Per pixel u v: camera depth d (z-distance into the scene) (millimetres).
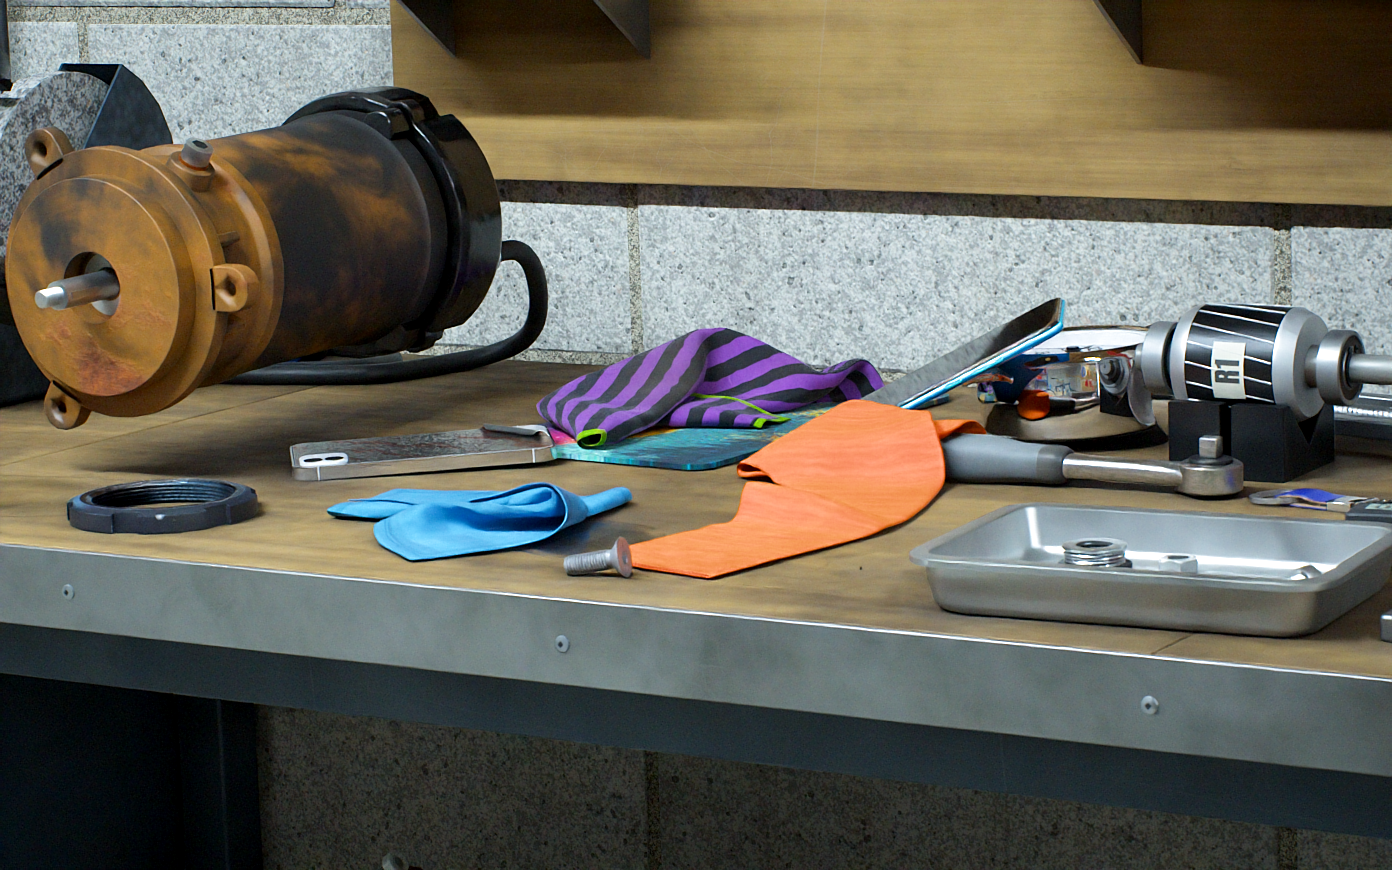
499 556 1900
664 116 2438
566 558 1847
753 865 2517
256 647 1901
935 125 2339
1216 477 1974
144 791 2651
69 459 2221
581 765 2576
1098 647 1662
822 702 1734
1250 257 2267
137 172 2094
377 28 2568
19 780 2540
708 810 2529
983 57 2314
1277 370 2016
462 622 1832
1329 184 2212
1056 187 2303
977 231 2358
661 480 2090
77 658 2010
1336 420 2126
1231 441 2031
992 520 1806
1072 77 2286
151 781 2657
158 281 2081
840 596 1782
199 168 2110
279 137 2211
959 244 2365
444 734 2633
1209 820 2338
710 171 2427
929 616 1733
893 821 2456
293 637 1888
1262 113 2226
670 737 1823
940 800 2435
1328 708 1605
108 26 2687
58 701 2569
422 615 1844
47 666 2022
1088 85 2281
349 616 1867
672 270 2477
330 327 2209
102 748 2611
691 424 2224
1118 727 1658
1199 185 2254
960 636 1694
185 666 1973
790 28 2380
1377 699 1593
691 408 2226
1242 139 2235
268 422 2326
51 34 2716
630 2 2413
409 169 2254
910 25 2337
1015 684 1681
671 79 2431
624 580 1834
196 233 2080
